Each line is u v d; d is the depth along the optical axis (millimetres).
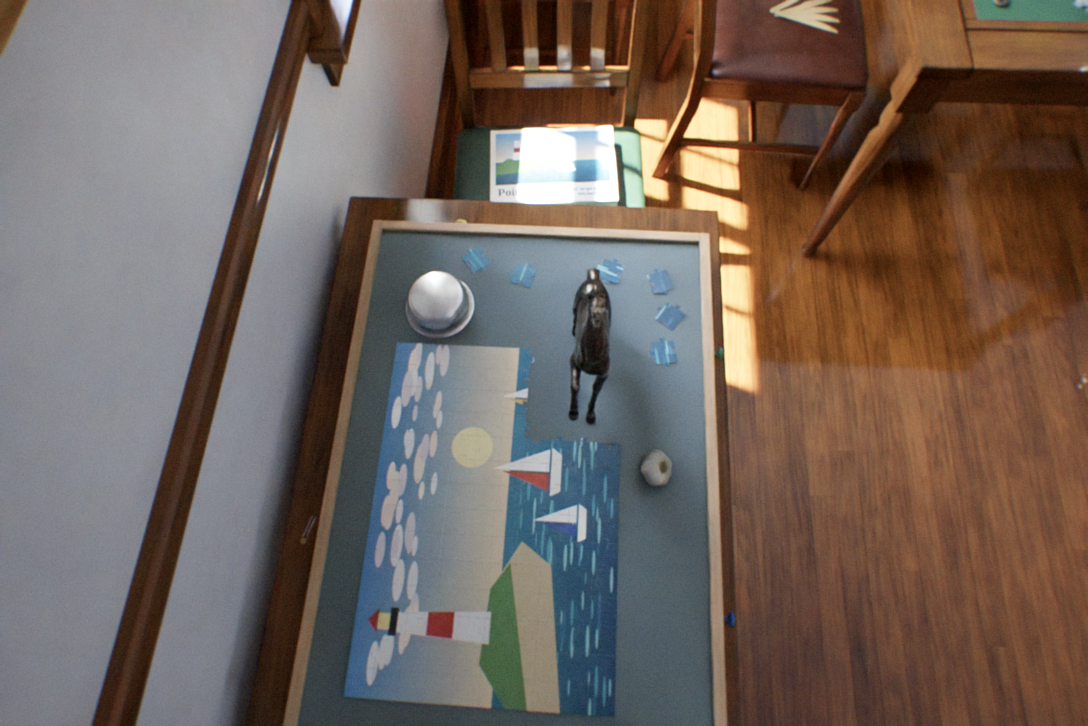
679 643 859
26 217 524
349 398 985
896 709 1511
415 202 1169
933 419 1761
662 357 1005
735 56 1646
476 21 2327
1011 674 1533
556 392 990
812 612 1591
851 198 1655
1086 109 2128
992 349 1830
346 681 849
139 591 670
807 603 1599
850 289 1908
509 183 1459
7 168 505
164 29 684
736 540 1657
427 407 983
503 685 844
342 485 945
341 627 875
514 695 839
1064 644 1554
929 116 2131
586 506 925
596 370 858
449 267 1072
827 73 1623
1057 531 1648
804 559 1637
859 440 1744
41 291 543
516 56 2263
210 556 824
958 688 1525
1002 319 1863
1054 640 1557
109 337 625
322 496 981
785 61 1636
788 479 1710
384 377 1005
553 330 1027
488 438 964
